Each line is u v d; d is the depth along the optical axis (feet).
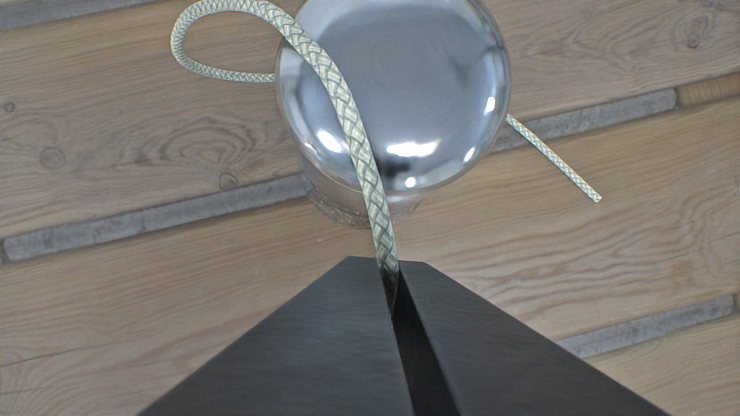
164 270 0.746
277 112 0.772
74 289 0.736
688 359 0.788
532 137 0.783
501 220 0.783
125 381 0.733
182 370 0.739
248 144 0.766
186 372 0.739
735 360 0.793
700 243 0.801
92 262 0.740
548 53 0.805
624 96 0.809
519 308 0.776
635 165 0.803
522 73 0.801
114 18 0.765
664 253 0.796
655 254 0.795
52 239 0.739
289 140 0.770
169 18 0.771
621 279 0.789
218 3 0.388
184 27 0.465
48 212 0.741
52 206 0.742
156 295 0.743
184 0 0.774
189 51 0.769
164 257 0.747
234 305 0.749
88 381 0.729
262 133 0.768
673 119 0.812
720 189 0.809
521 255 0.782
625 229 0.795
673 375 0.785
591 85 0.807
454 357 0.169
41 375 0.726
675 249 0.798
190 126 0.762
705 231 0.803
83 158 0.749
